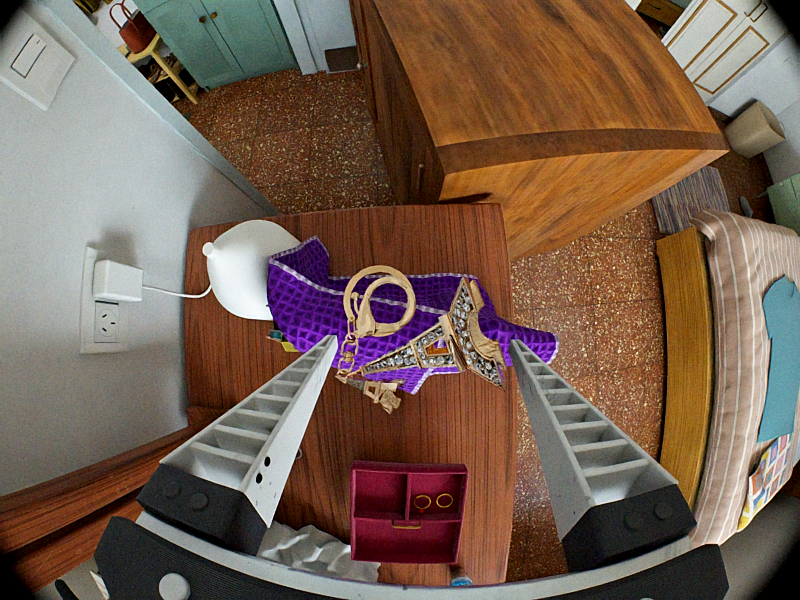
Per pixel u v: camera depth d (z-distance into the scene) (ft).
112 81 0.691
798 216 2.629
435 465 1.040
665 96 1.117
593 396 3.654
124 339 0.901
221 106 4.383
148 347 1.061
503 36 1.164
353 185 4.090
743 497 1.675
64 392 0.585
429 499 1.024
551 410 0.245
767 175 3.811
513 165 1.093
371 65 2.439
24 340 0.452
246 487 0.171
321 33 3.432
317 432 1.200
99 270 0.749
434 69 1.137
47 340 0.546
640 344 3.707
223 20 2.916
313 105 4.288
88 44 0.484
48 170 0.512
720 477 1.988
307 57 3.986
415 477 1.044
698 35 2.339
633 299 3.790
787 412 1.714
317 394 0.328
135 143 0.924
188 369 1.245
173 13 2.434
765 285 2.002
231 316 1.268
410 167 2.014
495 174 1.150
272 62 4.055
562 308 3.814
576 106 1.103
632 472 0.167
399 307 0.866
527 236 2.555
